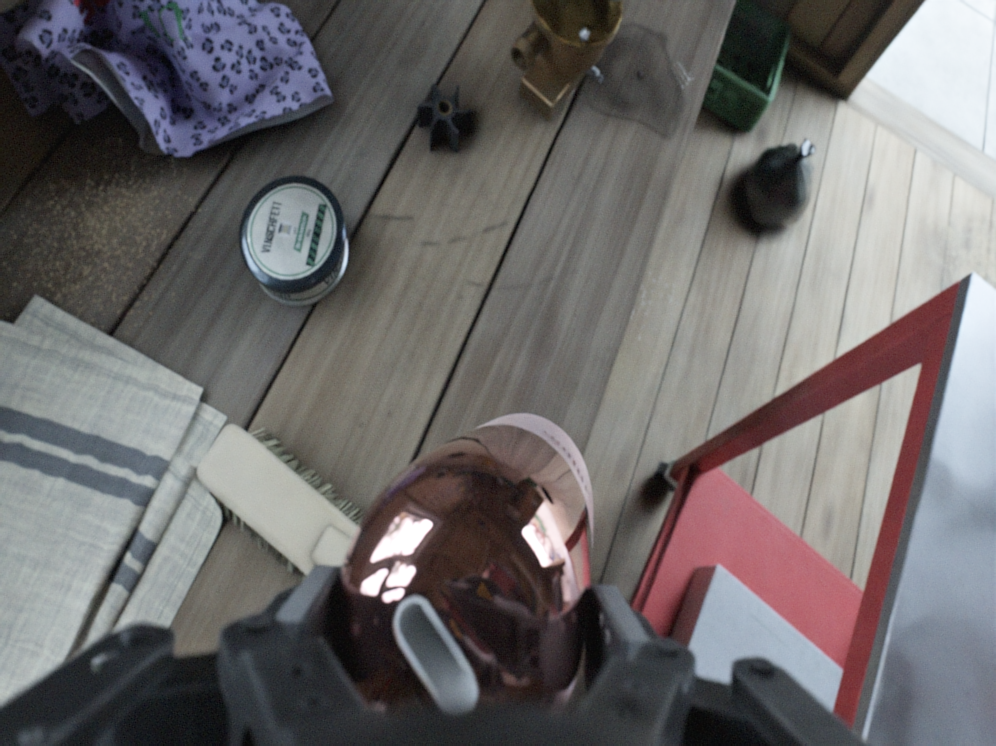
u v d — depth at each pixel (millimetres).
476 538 135
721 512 1179
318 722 72
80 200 479
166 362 453
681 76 639
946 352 556
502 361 504
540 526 143
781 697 109
